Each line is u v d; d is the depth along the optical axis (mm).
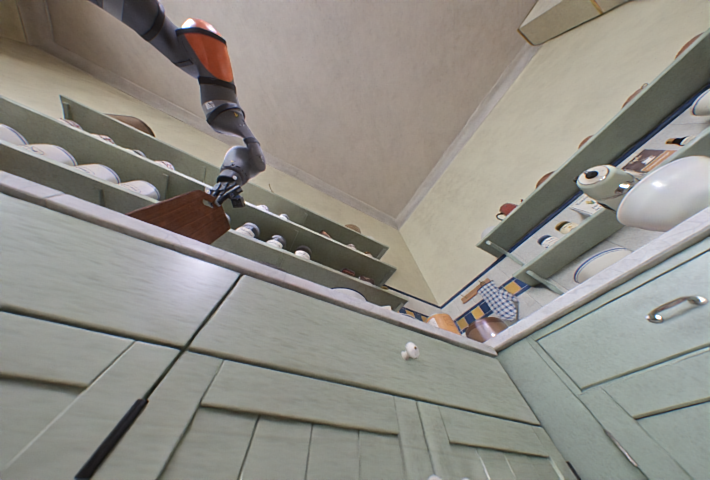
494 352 574
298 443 227
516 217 1216
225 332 277
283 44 1981
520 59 2047
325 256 1211
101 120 1040
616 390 393
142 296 262
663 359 373
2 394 163
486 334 898
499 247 1289
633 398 373
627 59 1192
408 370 380
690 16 1012
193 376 224
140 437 175
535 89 1759
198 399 211
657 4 1172
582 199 1001
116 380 194
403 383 351
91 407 175
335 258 1221
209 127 2360
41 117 797
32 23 1845
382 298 1015
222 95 678
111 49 1988
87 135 834
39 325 198
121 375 198
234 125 711
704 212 386
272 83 2151
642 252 434
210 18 1876
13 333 187
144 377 205
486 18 1896
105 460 159
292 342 312
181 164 1167
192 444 190
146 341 235
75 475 147
